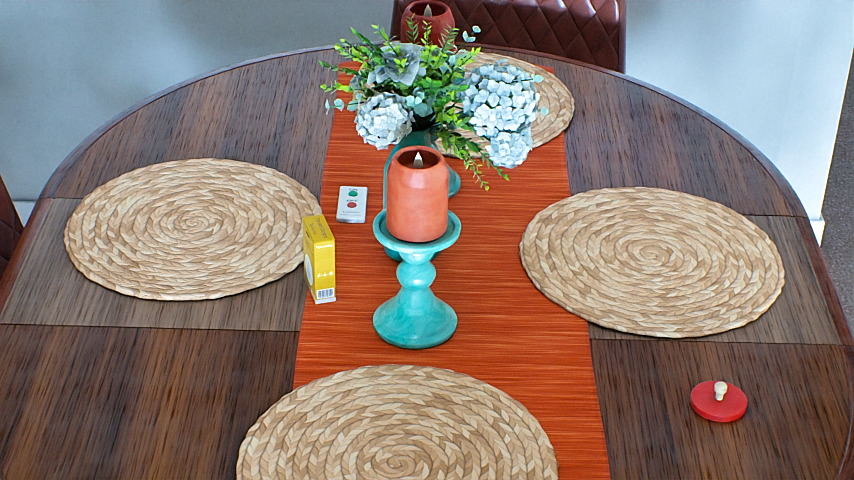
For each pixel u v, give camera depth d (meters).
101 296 1.838
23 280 1.864
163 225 1.967
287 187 2.055
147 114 2.244
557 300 1.837
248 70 2.377
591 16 2.661
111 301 1.829
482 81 1.769
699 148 2.187
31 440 1.606
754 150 2.186
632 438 1.629
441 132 1.808
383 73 1.753
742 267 1.909
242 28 3.036
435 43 1.915
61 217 1.991
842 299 3.163
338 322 1.800
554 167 2.128
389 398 1.668
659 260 1.918
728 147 2.191
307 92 2.315
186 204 2.012
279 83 2.340
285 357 1.741
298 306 1.828
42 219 1.986
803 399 1.692
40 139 3.194
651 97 2.323
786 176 3.217
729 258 1.926
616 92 2.335
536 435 1.618
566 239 1.955
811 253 1.953
